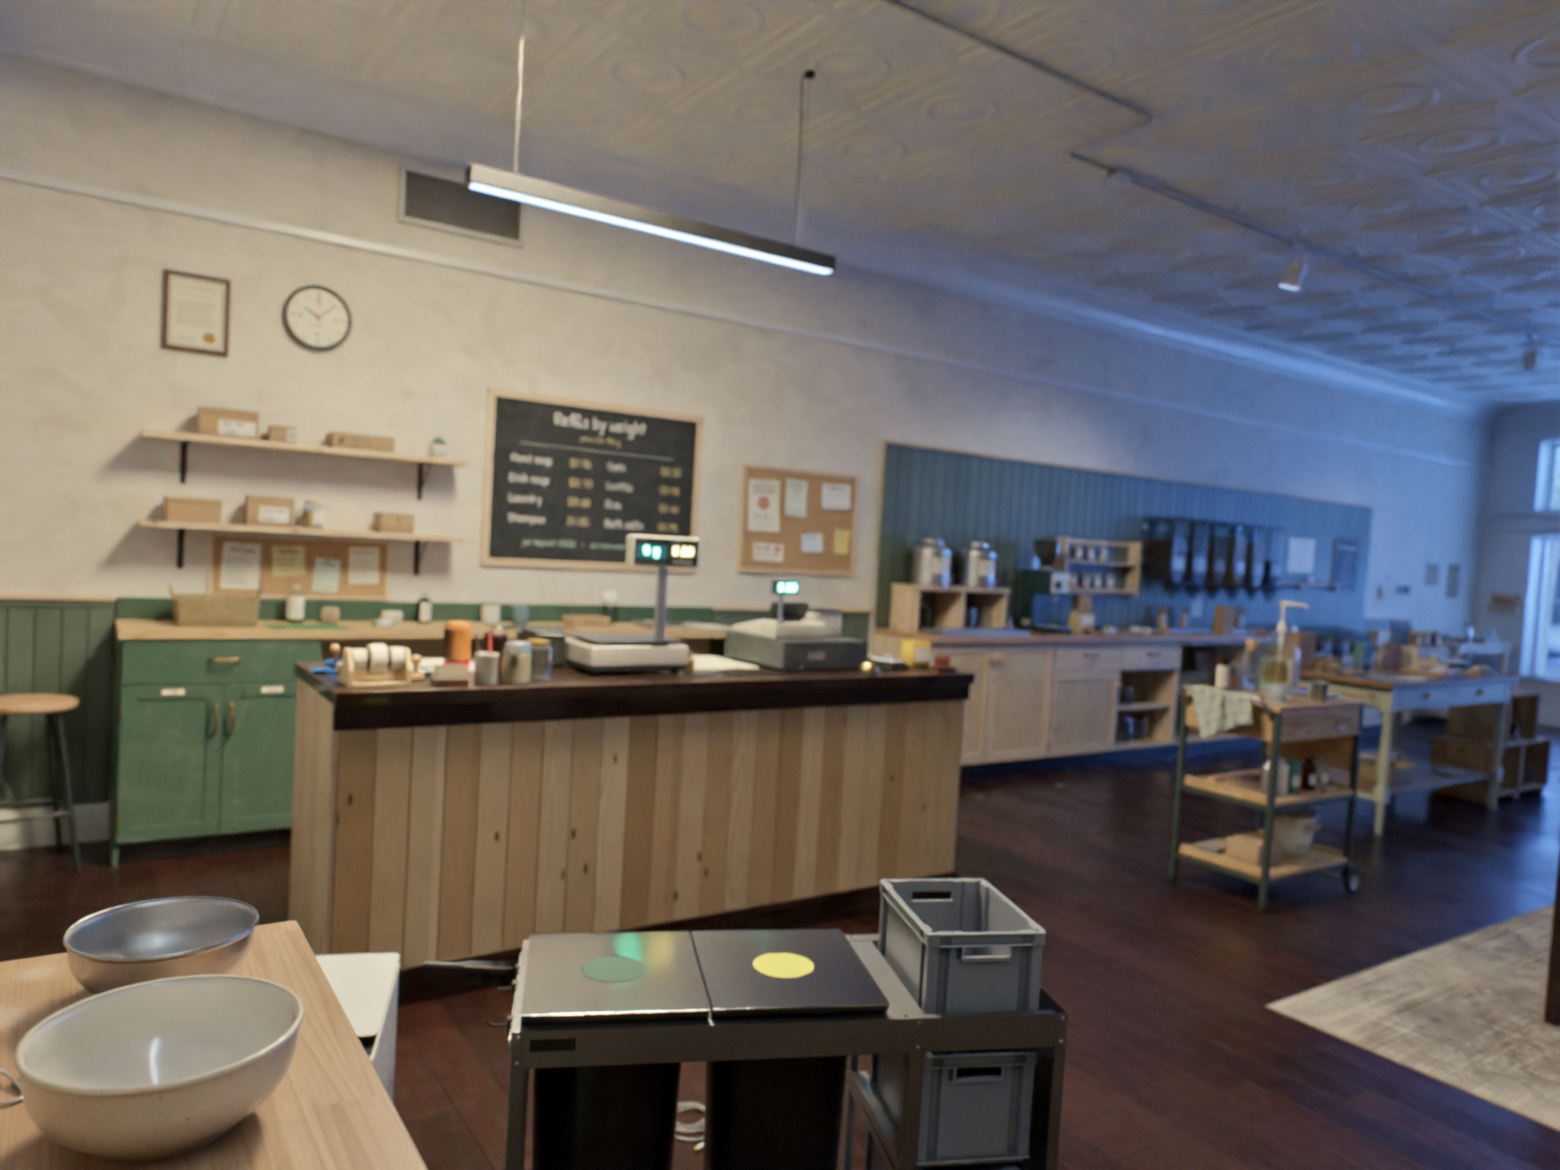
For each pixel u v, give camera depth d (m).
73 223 4.148
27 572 4.141
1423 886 4.771
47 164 4.089
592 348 5.411
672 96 4.501
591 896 3.338
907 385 6.615
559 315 5.299
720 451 5.882
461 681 3.056
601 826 3.340
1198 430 8.337
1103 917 4.102
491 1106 2.510
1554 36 3.580
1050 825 5.476
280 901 3.762
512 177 3.499
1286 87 4.088
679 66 4.210
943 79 4.189
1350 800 4.621
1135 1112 2.655
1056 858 4.877
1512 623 11.035
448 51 4.196
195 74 4.304
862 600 6.529
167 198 4.320
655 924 3.459
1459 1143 2.598
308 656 4.335
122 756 3.989
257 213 4.508
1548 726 10.581
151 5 3.959
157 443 4.359
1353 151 4.661
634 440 5.566
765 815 3.697
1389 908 4.423
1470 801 6.701
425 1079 2.615
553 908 3.266
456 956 3.103
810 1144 1.774
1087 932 3.926
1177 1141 2.532
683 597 5.812
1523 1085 2.911
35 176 4.053
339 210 4.690
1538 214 5.295
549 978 1.745
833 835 3.875
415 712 2.973
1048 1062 1.843
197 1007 0.915
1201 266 6.543
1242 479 8.720
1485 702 6.259
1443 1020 3.312
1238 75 4.010
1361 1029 3.210
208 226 4.409
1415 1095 2.827
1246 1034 3.140
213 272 4.431
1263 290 7.040
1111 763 7.273
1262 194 5.235
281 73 4.410
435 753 3.027
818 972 1.834
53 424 4.156
